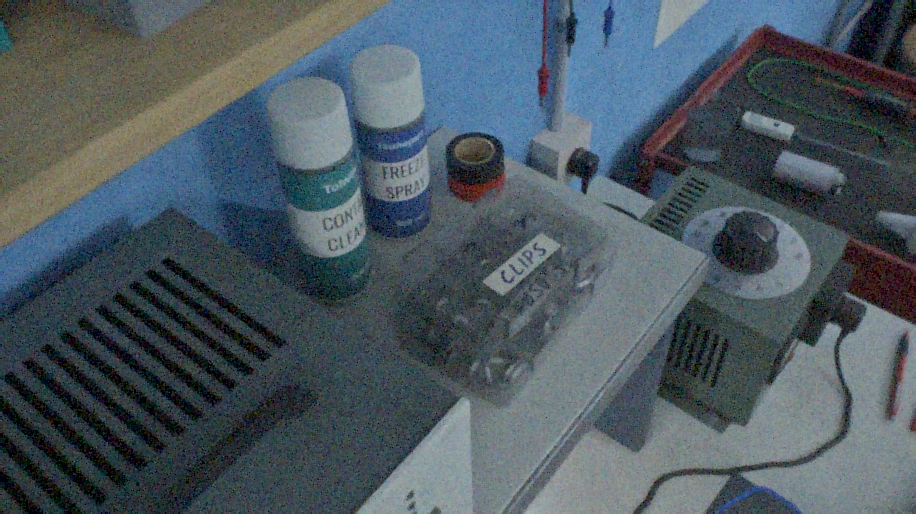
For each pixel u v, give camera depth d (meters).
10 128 0.301
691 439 0.974
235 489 0.428
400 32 0.752
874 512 0.910
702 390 0.990
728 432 0.980
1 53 0.333
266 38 0.339
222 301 0.521
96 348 0.490
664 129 1.323
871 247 1.137
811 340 0.979
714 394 0.980
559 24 0.957
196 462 0.439
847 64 1.448
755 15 1.595
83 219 0.567
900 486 0.931
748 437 0.975
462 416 0.462
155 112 0.309
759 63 1.474
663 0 1.199
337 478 0.432
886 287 1.159
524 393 0.644
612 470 0.948
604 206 0.784
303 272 0.696
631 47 1.186
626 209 1.236
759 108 1.393
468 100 0.897
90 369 0.480
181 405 0.470
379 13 0.718
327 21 0.361
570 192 0.797
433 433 0.447
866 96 1.381
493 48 0.891
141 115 0.306
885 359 1.047
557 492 0.931
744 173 1.284
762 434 0.977
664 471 0.947
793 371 1.037
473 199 0.786
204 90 0.323
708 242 0.960
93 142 0.295
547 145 1.050
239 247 0.706
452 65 0.843
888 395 1.011
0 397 0.475
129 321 0.504
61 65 0.327
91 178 0.300
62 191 0.292
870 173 1.280
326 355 0.485
